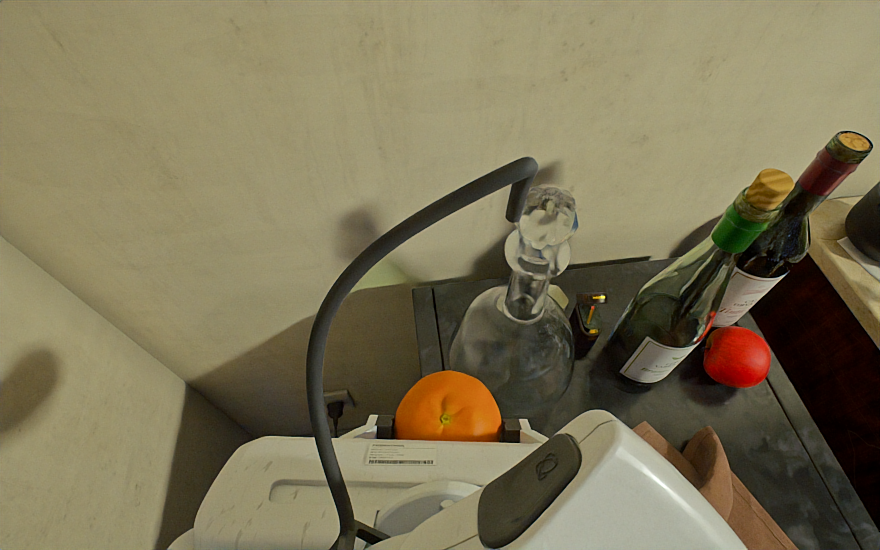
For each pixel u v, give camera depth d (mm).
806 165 629
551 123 510
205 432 961
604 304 642
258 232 587
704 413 555
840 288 608
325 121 468
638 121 525
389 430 261
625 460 104
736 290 519
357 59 419
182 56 396
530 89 471
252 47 398
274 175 515
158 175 493
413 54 423
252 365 885
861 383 615
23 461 528
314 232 601
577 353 599
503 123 501
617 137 540
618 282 663
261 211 558
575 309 595
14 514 509
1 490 497
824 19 452
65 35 370
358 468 201
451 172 549
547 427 545
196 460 912
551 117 503
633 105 505
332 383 1008
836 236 636
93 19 363
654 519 103
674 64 470
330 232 606
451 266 708
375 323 819
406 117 477
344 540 123
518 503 111
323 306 111
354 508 174
